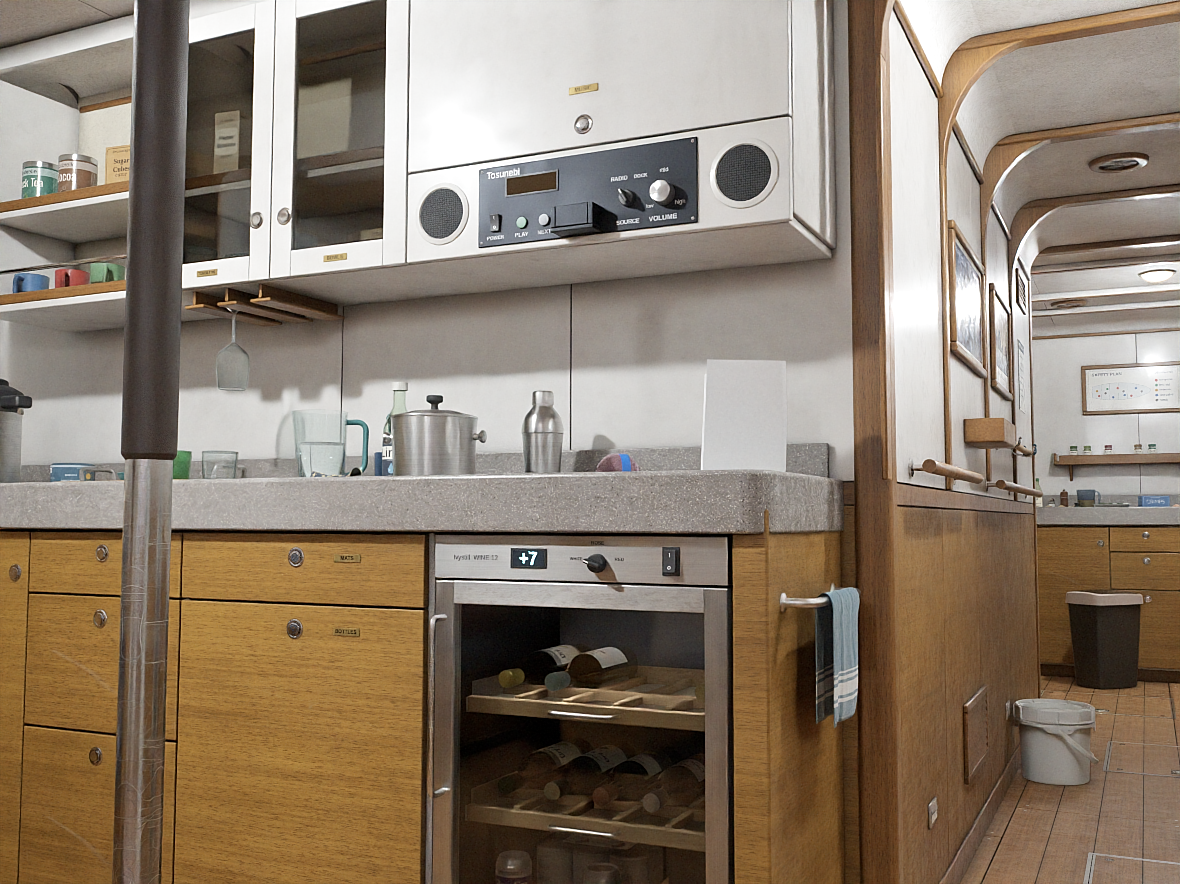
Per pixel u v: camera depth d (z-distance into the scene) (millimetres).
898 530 2239
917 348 2489
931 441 2619
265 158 2460
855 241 2211
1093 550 6338
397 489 2046
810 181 2065
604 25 2124
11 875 2432
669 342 2373
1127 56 2938
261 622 2184
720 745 1777
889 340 2152
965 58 2827
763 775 1745
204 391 2918
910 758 2283
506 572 1961
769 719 1750
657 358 2382
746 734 1760
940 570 2680
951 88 2837
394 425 2242
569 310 2479
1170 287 5749
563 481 1903
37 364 3193
